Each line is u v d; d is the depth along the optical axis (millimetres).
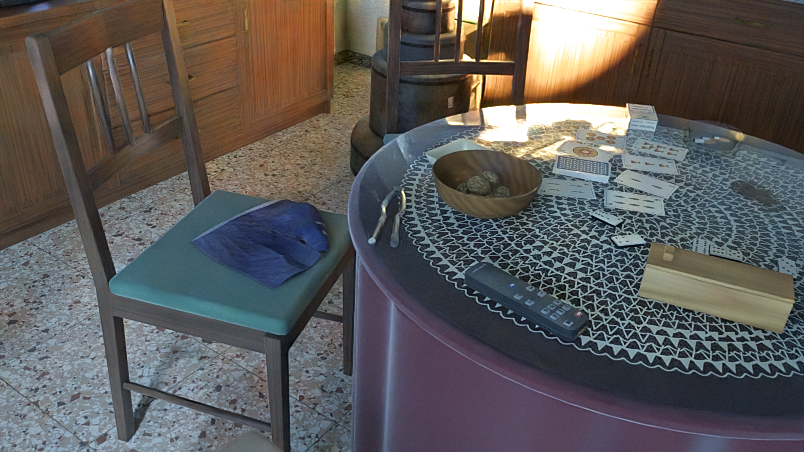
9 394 1782
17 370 1855
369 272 1016
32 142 2227
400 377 1020
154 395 1564
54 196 2357
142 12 1473
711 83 2613
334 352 1975
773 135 2561
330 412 1783
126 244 2382
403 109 2614
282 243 1550
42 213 2334
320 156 3026
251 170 2884
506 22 2988
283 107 3117
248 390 1834
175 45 1573
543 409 862
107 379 1843
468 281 956
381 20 3256
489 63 2090
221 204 1691
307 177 2856
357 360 1187
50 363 1883
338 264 1608
